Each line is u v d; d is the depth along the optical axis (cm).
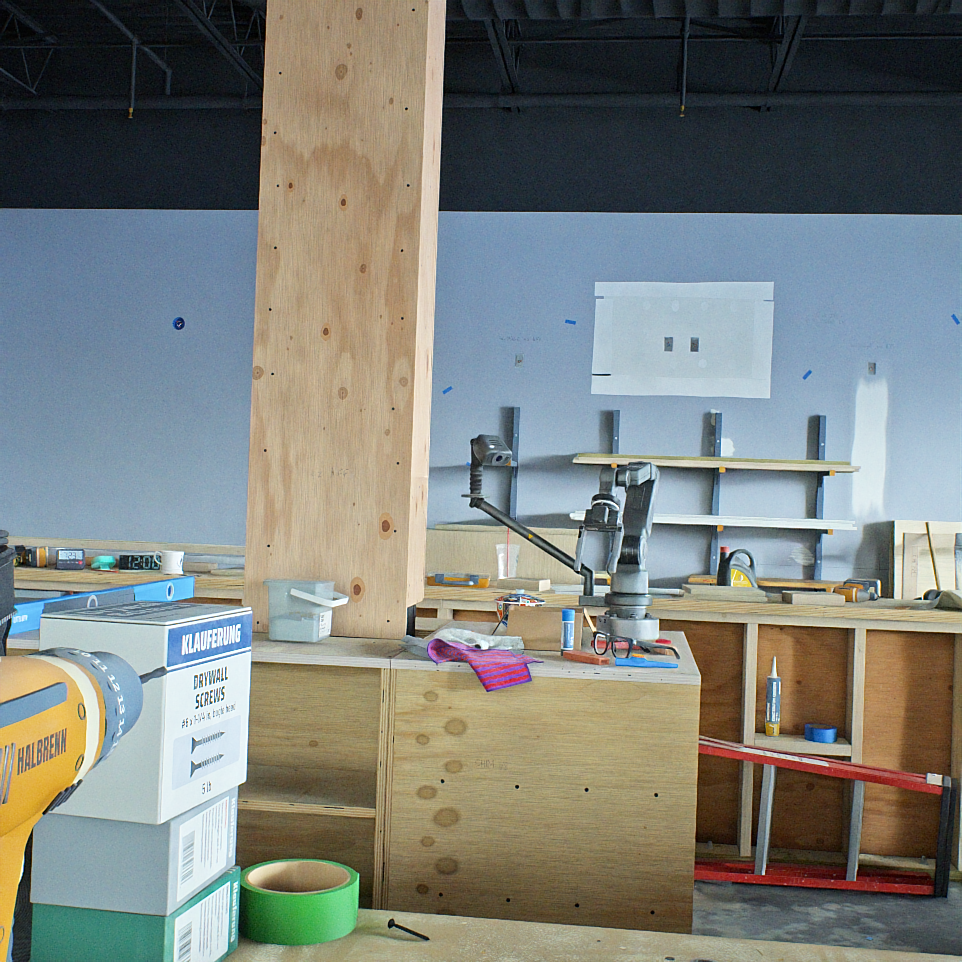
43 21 844.1
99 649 76.0
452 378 845.4
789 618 426.6
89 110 882.4
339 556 262.5
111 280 877.5
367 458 262.2
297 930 87.2
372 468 262.0
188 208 871.6
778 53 771.7
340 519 262.6
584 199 836.7
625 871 222.7
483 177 845.7
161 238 873.6
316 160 265.0
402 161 262.6
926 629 420.8
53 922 77.1
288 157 265.7
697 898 390.2
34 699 41.6
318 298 264.2
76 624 76.5
